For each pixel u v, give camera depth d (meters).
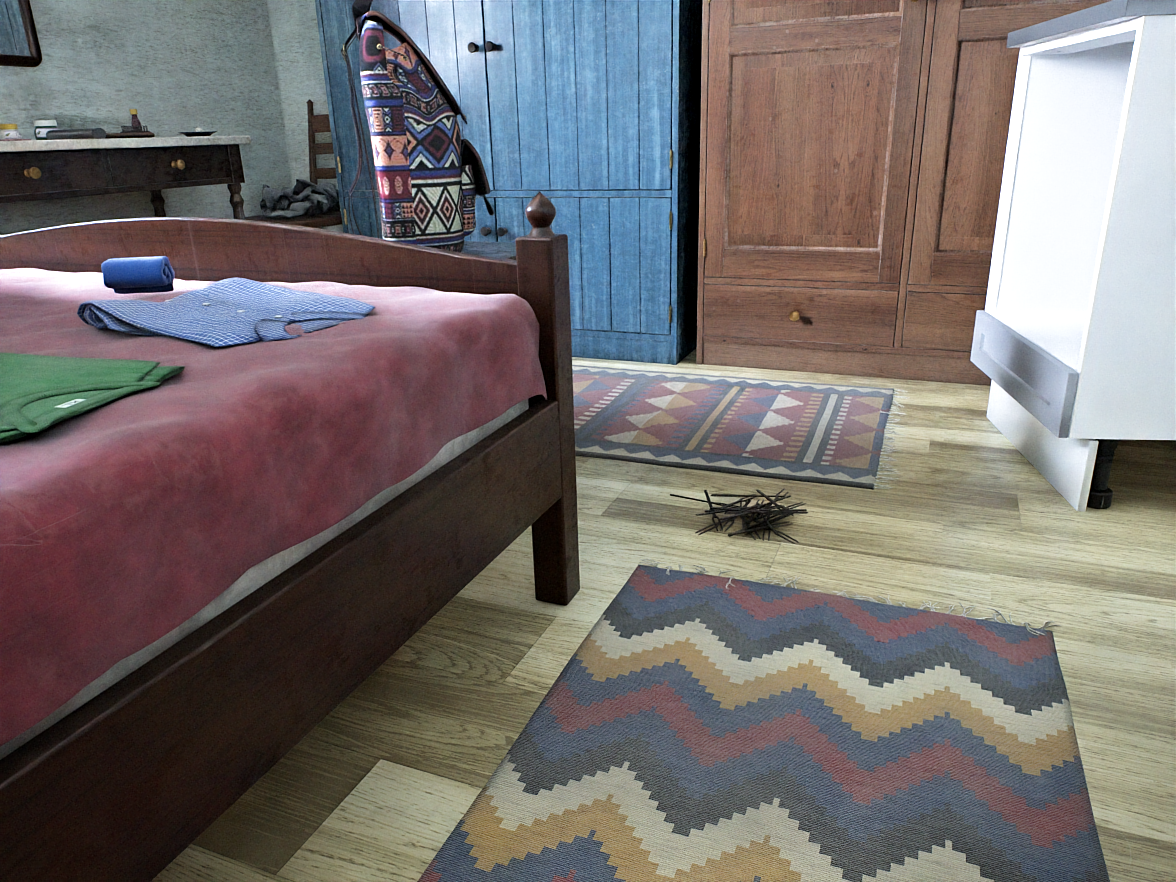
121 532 0.626
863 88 2.388
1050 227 2.063
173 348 0.946
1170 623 1.322
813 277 2.608
